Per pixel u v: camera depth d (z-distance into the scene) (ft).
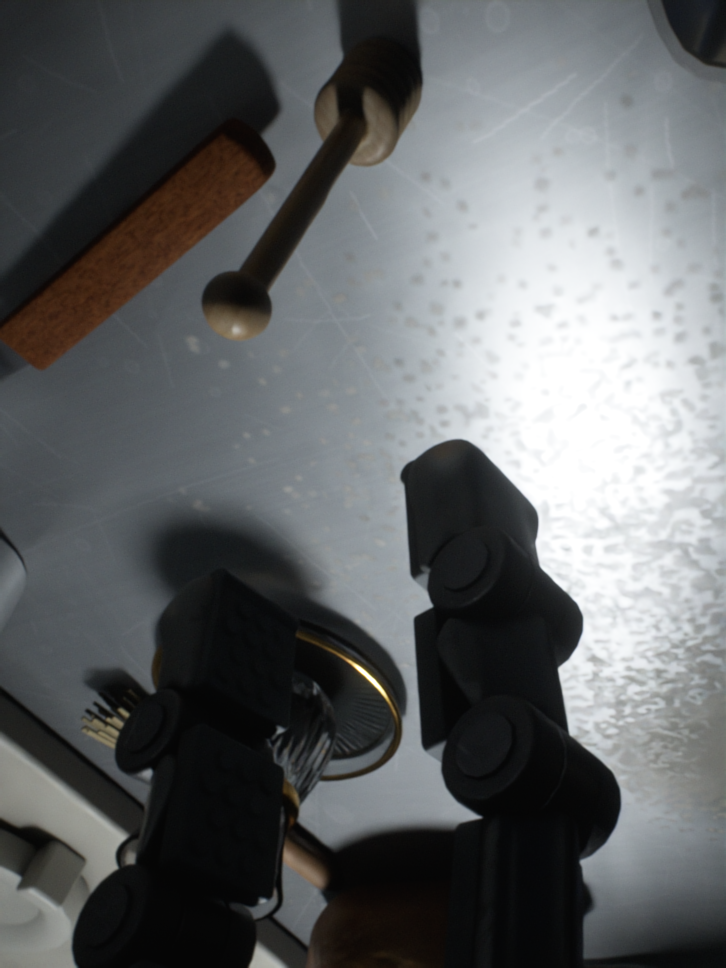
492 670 0.396
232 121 0.889
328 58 0.880
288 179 0.960
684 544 1.176
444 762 0.373
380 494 1.212
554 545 1.217
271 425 1.169
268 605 0.545
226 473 1.235
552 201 0.926
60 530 1.362
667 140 0.873
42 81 0.944
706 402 1.041
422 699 0.401
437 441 1.140
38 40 0.920
